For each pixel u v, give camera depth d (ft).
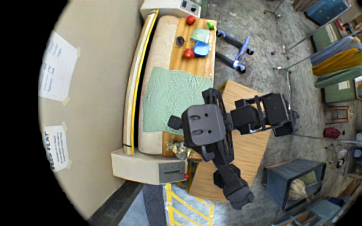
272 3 7.503
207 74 2.520
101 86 1.705
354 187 7.955
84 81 1.240
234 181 1.243
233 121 0.594
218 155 0.680
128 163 1.733
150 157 1.986
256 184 5.387
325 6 5.788
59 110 0.748
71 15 0.603
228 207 4.968
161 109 2.230
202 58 2.549
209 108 0.476
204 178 2.412
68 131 0.894
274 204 5.386
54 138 0.602
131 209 4.028
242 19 6.560
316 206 5.285
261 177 5.483
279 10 7.503
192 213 4.620
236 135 2.662
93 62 1.387
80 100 1.179
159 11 2.332
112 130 2.106
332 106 6.798
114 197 1.645
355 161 7.928
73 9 0.584
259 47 6.445
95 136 1.523
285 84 6.435
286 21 7.412
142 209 4.172
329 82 3.062
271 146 5.791
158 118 2.176
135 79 2.007
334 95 5.845
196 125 0.422
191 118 0.427
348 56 2.137
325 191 6.296
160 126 2.192
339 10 5.246
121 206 1.500
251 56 6.249
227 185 1.224
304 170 3.862
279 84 6.348
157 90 2.202
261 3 7.215
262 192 5.377
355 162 7.926
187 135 0.427
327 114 6.999
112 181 1.785
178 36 2.334
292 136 6.106
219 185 2.413
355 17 5.091
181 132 2.279
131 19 2.240
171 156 2.185
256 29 6.628
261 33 6.651
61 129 0.758
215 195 2.387
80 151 1.083
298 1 3.977
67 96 0.899
